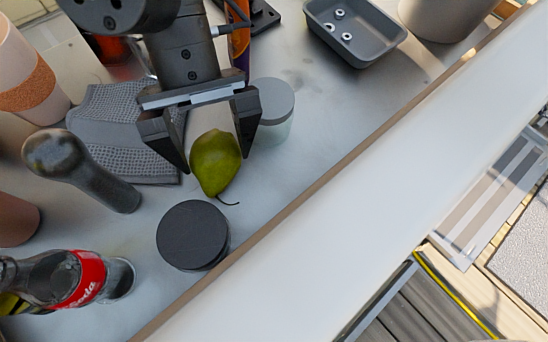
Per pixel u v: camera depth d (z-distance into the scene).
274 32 0.505
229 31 0.279
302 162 0.406
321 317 0.148
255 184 0.389
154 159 0.379
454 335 1.097
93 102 0.420
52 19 1.653
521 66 0.226
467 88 0.214
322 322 0.148
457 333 1.100
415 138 0.195
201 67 0.251
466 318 1.123
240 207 0.375
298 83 0.462
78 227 0.355
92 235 0.352
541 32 0.243
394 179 0.182
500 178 1.371
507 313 1.137
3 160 0.386
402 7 0.519
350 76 0.473
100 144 0.380
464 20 0.463
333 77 0.470
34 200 0.366
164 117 0.267
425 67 0.488
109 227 0.357
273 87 0.362
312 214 0.172
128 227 0.358
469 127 0.200
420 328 1.101
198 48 0.245
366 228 0.168
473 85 0.216
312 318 0.148
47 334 0.309
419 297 1.146
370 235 0.167
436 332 1.100
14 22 1.582
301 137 0.422
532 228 1.277
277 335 0.144
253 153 0.408
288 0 0.540
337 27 0.514
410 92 0.465
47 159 0.223
